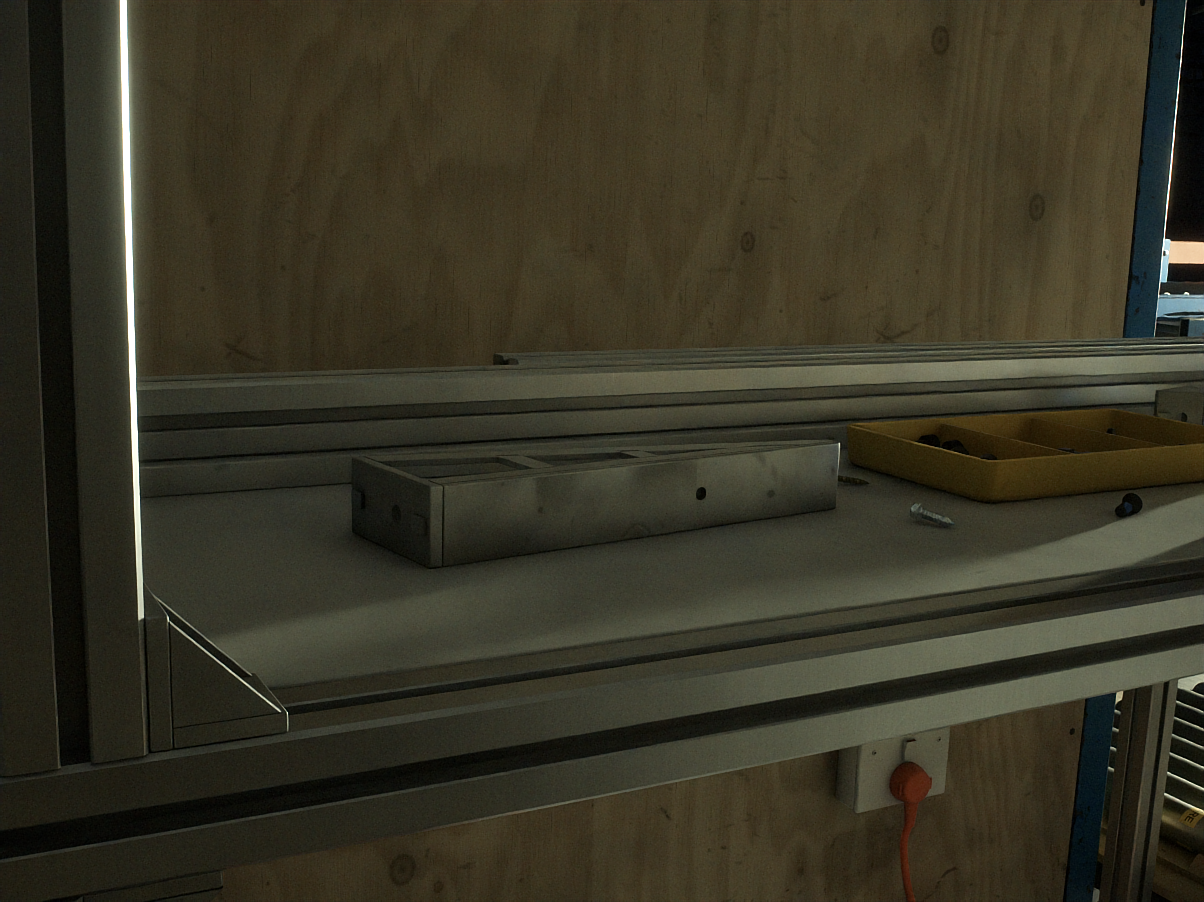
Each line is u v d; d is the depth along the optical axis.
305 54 1.022
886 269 1.316
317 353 1.067
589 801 1.262
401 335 1.097
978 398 0.979
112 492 0.369
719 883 1.353
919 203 1.321
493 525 0.604
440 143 1.084
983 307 1.384
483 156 1.103
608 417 0.838
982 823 1.518
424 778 0.441
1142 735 1.446
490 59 1.091
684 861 1.328
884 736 0.519
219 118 1.000
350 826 0.420
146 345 1.005
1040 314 1.423
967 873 1.521
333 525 0.659
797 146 1.243
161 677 0.385
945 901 1.513
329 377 0.760
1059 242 1.418
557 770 0.452
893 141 1.294
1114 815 1.485
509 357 0.880
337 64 1.034
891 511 0.730
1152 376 1.080
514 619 0.523
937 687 0.542
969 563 0.628
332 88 1.036
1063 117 1.391
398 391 0.771
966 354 0.998
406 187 1.077
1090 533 0.695
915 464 0.800
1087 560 0.640
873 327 1.321
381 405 0.768
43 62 0.353
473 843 1.212
